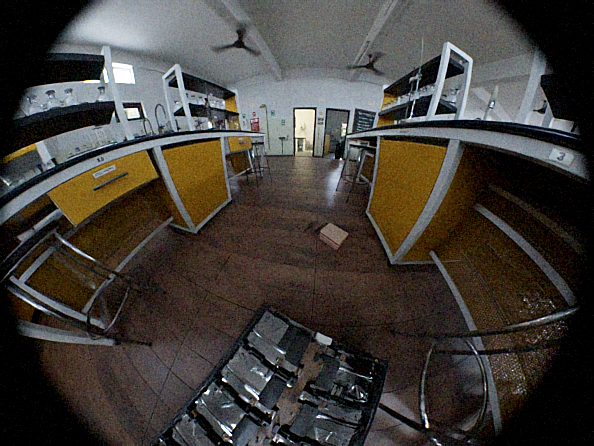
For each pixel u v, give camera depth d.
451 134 0.131
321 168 2.609
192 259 0.608
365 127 3.179
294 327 0.280
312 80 2.462
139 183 0.263
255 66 1.917
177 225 0.772
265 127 3.877
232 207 1.151
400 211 0.481
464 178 0.162
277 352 0.223
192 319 0.330
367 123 3.061
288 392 0.127
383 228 0.679
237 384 0.130
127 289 0.183
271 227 0.895
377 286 0.486
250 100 3.144
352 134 1.045
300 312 0.424
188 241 0.734
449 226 0.290
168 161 0.401
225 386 0.115
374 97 2.373
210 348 0.254
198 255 0.641
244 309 0.420
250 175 1.946
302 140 6.520
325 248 0.725
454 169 0.163
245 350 0.211
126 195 0.309
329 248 0.724
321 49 1.287
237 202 1.239
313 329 0.361
